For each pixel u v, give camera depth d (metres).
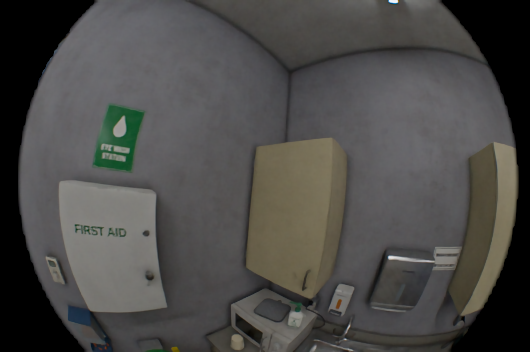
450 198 0.397
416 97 0.532
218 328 0.682
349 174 0.828
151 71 0.414
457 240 0.315
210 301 0.671
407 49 0.487
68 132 0.181
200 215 0.665
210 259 0.698
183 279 0.572
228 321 0.752
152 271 0.358
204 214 0.682
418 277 0.379
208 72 0.631
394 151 0.655
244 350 0.525
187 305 0.560
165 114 0.510
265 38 0.821
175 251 0.560
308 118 1.045
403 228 0.580
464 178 0.329
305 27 0.670
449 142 0.404
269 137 1.016
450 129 0.389
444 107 0.397
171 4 0.314
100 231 0.240
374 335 0.462
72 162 0.217
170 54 0.455
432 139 0.488
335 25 0.587
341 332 0.619
